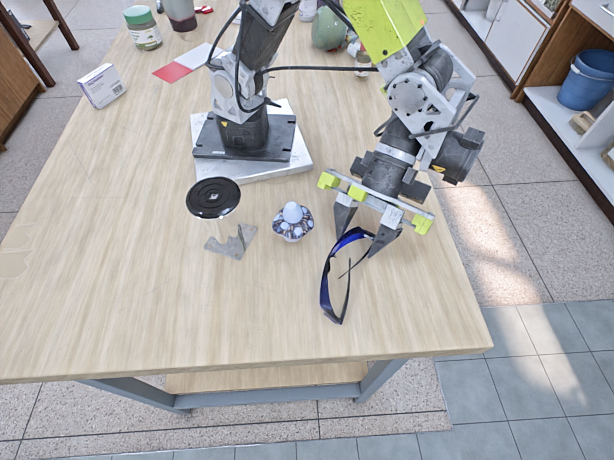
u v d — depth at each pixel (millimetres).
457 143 390
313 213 546
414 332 430
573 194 1663
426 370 1200
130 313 452
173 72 801
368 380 873
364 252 501
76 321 447
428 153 394
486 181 1725
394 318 441
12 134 2020
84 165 622
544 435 1076
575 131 1765
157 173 606
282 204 558
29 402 1164
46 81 2274
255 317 445
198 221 541
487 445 1063
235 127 565
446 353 431
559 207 1618
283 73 792
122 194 578
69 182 597
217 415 1130
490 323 1290
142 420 1125
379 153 427
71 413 1142
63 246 517
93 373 411
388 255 497
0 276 488
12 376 408
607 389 1150
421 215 419
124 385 725
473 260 1457
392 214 432
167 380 1012
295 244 511
